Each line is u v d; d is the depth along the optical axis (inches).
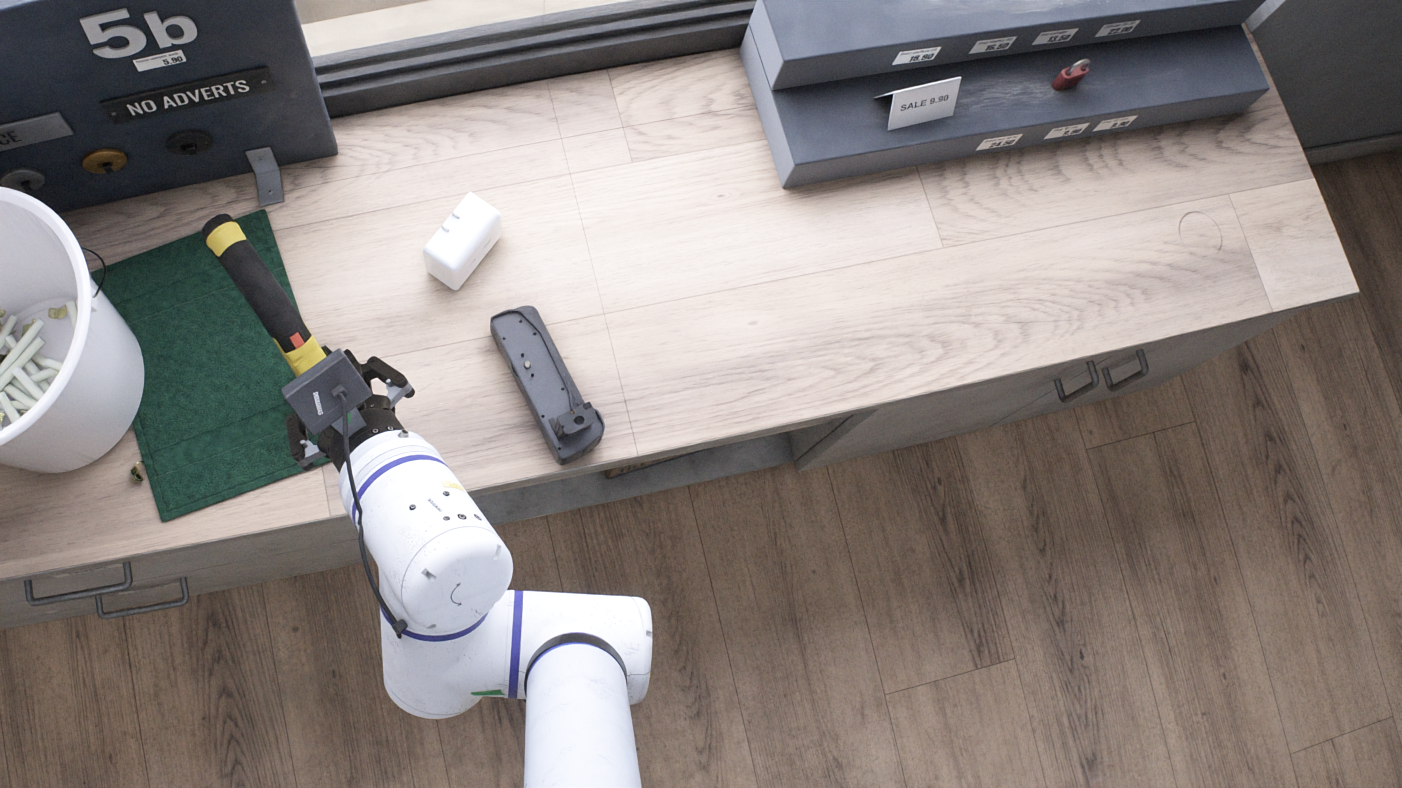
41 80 43.14
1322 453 77.18
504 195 54.68
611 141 55.50
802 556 75.25
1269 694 72.34
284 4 42.28
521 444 51.38
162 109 47.12
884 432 64.88
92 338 43.80
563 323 52.94
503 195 54.68
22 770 70.94
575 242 54.03
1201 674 72.82
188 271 53.37
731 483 76.60
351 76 53.50
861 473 76.80
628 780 30.76
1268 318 54.34
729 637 73.79
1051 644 73.53
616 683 36.55
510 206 54.52
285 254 53.81
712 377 52.27
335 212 54.40
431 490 38.67
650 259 53.82
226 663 73.13
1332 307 80.41
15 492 50.59
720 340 52.75
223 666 73.07
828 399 52.01
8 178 49.21
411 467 39.57
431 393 52.00
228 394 51.76
